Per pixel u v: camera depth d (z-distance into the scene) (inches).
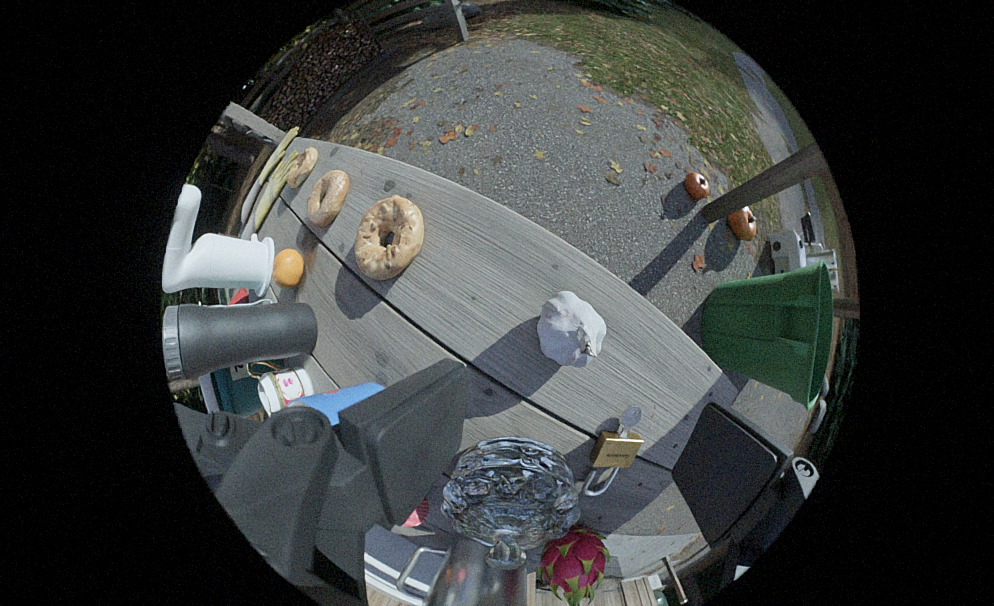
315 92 32.72
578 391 7.57
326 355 8.57
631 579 36.36
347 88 41.85
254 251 7.27
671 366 7.21
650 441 7.33
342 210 8.28
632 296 7.30
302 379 8.21
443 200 7.80
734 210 24.76
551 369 7.63
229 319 3.11
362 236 7.00
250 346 4.18
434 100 39.34
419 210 7.43
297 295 8.71
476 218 7.70
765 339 16.83
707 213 32.58
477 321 7.80
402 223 7.01
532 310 7.63
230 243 4.75
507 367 7.76
